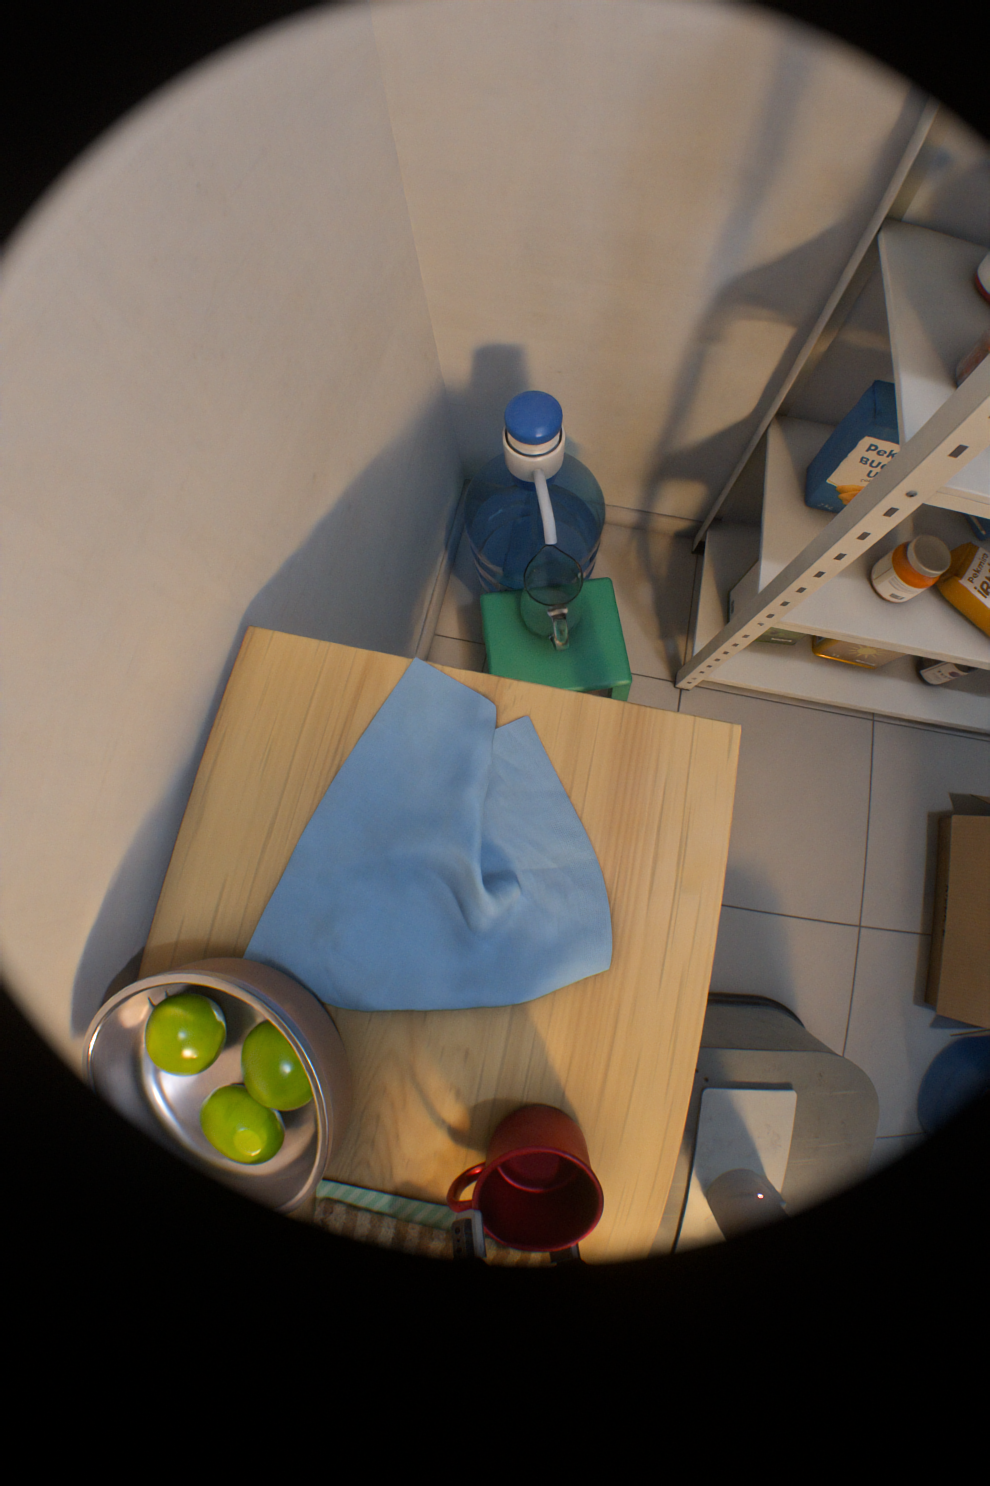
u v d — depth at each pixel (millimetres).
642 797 490
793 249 670
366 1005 419
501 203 695
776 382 890
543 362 959
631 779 495
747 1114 753
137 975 458
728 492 1120
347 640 842
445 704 514
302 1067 365
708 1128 747
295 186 475
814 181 582
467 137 617
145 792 450
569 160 624
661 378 939
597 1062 421
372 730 507
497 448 1227
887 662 1110
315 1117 393
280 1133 361
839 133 522
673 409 1003
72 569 341
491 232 739
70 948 372
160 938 446
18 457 284
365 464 782
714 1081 779
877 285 684
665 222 677
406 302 799
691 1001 436
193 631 483
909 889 1136
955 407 394
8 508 285
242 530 529
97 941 403
